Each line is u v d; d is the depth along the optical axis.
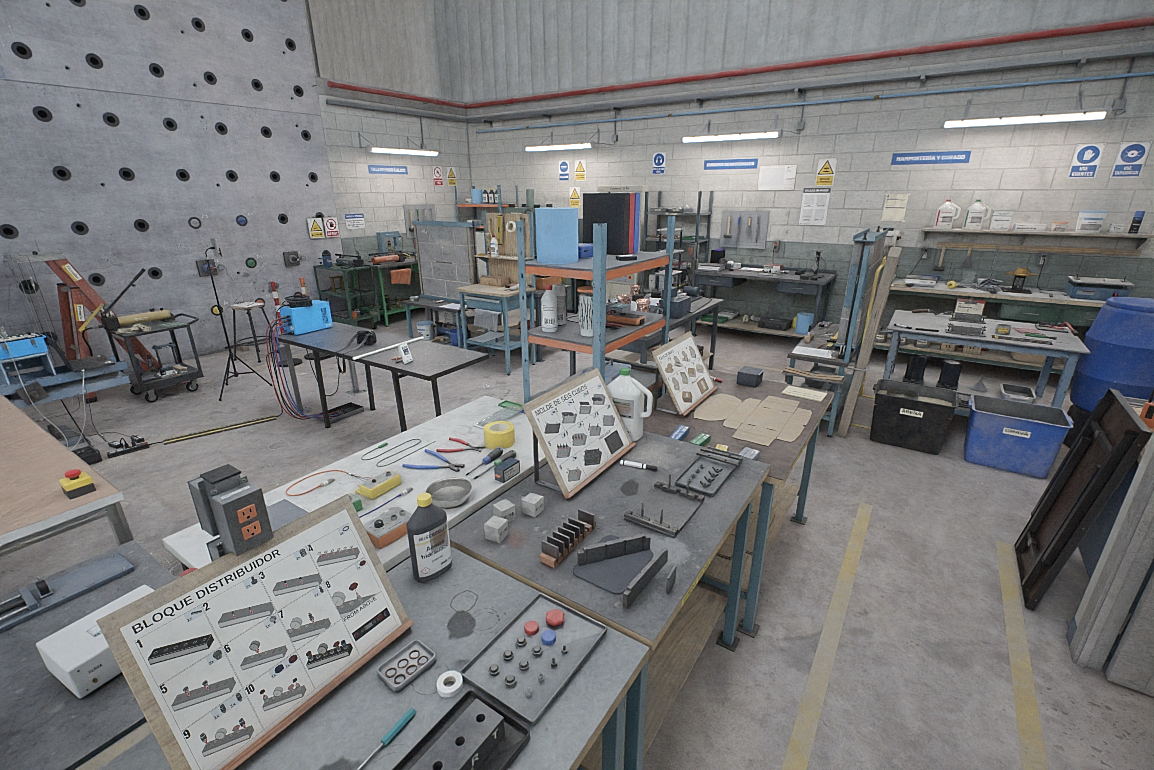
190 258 5.909
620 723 1.228
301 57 6.466
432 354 3.719
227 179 6.061
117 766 0.935
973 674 2.084
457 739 0.932
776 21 5.970
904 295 6.006
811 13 5.795
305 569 1.101
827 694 2.005
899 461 3.710
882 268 4.205
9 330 4.843
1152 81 4.518
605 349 2.269
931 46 5.154
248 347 6.390
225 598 0.989
